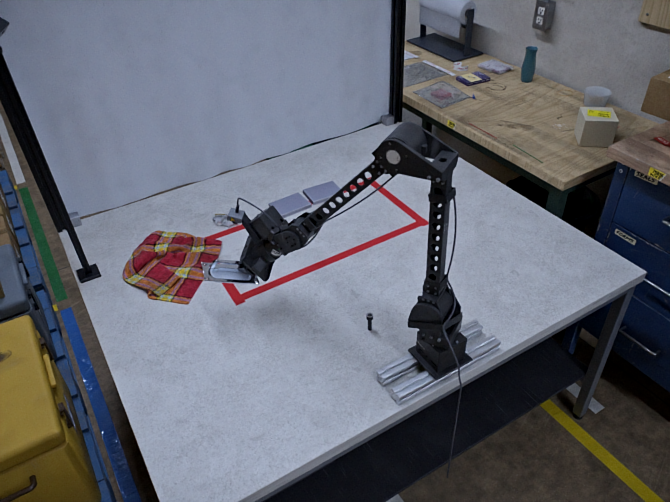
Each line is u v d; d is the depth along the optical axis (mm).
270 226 1391
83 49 1688
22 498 1563
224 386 1376
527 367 1983
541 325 1491
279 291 1633
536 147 2024
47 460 1538
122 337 1516
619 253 1872
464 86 2460
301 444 1246
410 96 2401
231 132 2086
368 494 1647
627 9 2098
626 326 1957
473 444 1760
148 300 1624
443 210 1111
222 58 1920
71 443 1593
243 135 2117
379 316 1540
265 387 1369
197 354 1459
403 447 1760
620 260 1681
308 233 1337
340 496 1646
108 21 1689
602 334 1815
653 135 1751
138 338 1511
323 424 1283
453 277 1651
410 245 1774
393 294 1605
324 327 1516
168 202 2017
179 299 1616
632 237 1806
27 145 1712
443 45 2829
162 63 1830
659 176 1605
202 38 1857
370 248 1770
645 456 1955
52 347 2184
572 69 2391
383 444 1771
